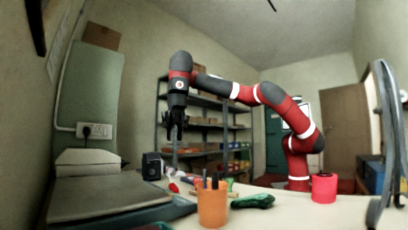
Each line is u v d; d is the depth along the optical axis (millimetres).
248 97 755
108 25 1490
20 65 151
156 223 264
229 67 3416
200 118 2045
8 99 129
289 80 4007
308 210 341
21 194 167
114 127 847
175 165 1577
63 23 367
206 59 2831
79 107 696
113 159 492
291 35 2755
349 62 2964
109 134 783
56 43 361
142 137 1780
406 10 583
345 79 3032
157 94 1955
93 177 402
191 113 2433
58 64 519
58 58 485
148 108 1879
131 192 325
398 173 245
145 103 1852
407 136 920
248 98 758
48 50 303
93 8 1329
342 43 2720
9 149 138
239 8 2168
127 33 1686
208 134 2687
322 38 2692
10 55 112
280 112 657
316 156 3364
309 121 665
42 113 366
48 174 481
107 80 829
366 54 1867
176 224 313
